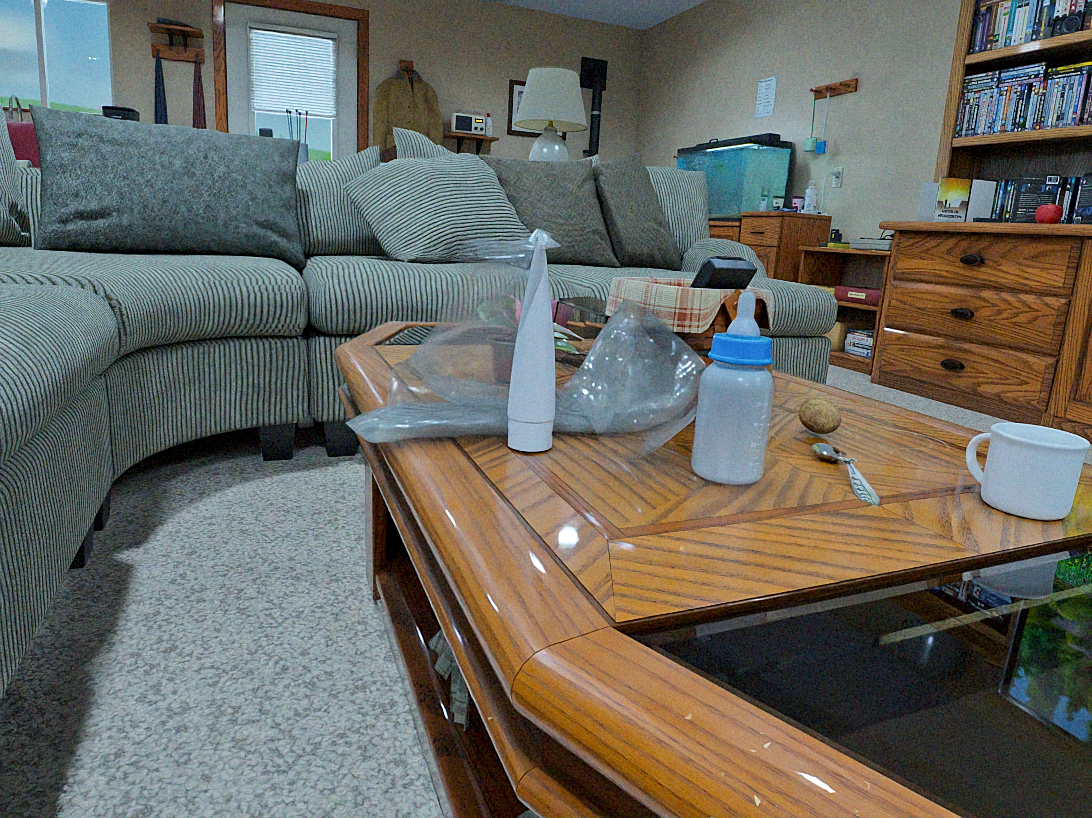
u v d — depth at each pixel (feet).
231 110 15.929
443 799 2.205
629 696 0.855
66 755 2.400
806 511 1.502
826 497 1.594
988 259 8.562
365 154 7.594
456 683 2.345
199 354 4.777
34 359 2.324
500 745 1.053
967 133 9.557
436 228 6.624
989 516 1.529
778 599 1.134
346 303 5.237
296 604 3.492
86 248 5.498
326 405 5.470
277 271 5.105
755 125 15.016
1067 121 8.301
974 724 1.098
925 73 11.065
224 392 4.987
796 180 13.929
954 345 9.068
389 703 2.805
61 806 2.186
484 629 1.051
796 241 12.643
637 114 19.691
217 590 3.571
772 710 0.879
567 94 9.450
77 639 3.071
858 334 11.533
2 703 2.628
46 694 2.700
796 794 0.710
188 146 5.835
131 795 2.255
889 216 11.867
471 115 17.507
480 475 1.607
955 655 1.178
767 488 1.633
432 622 2.954
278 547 4.090
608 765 0.815
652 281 2.502
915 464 1.886
